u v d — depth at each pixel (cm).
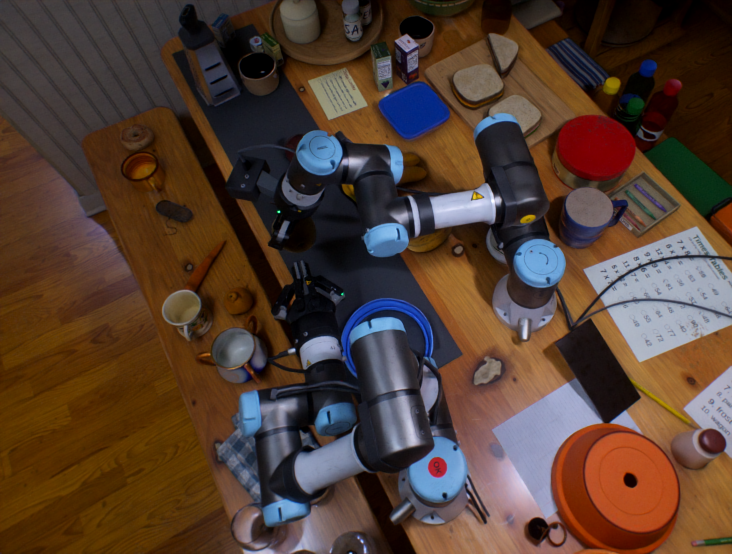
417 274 127.8
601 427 109.2
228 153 142.6
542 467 109.6
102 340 199.5
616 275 127.5
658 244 131.0
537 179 89.4
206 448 140.2
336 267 128.3
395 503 106.9
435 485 89.0
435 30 162.0
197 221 168.7
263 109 148.9
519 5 206.5
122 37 175.7
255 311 155.9
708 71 254.0
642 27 234.7
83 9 164.5
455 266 128.7
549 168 140.7
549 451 110.9
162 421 187.1
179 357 150.3
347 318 122.8
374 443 71.7
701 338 121.0
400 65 149.6
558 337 121.1
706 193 161.0
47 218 221.3
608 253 130.1
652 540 98.6
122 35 175.3
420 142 144.4
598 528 98.4
